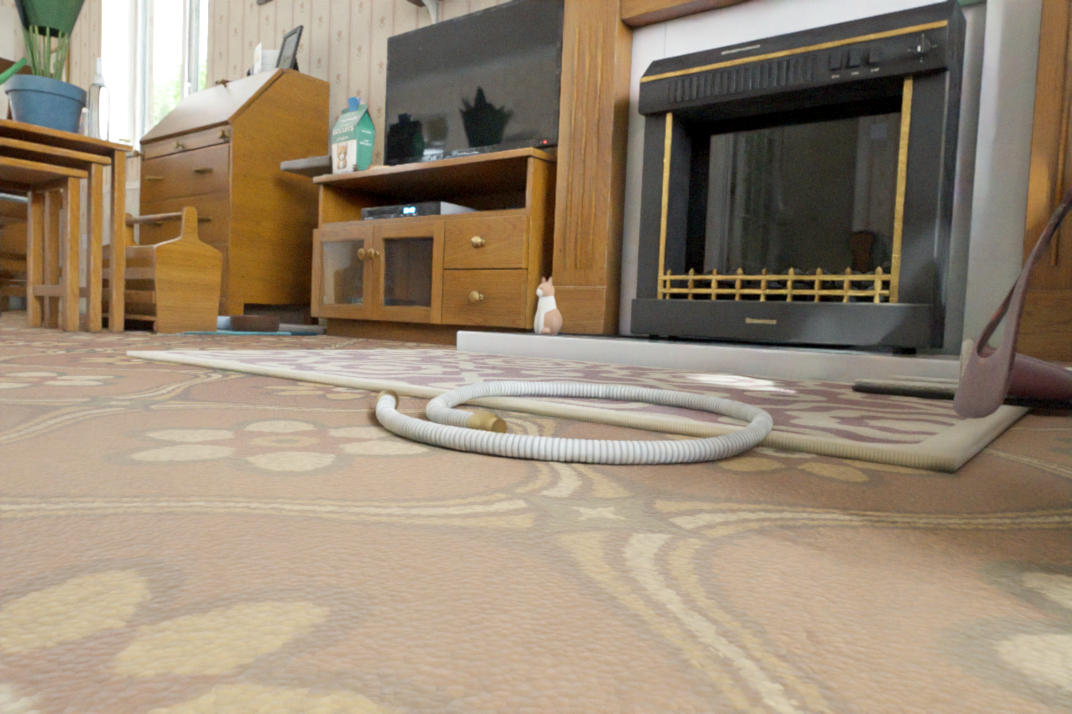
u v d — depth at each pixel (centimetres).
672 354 132.8
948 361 106.1
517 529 28.6
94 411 54.4
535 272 193.7
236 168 273.8
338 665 16.9
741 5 162.9
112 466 36.5
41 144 192.3
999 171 133.8
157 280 202.5
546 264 197.2
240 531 26.8
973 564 26.7
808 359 118.1
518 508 31.8
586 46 178.8
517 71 214.2
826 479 41.1
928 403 82.1
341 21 302.0
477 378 89.2
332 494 32.8
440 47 233.1
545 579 23.2
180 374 86.5
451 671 16.9
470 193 249.6
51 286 194.8
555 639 18.8
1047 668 18.4
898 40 129.1
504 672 17.0
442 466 40.0
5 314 353.9
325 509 30.3
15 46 508.8
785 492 37.3
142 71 452.3
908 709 16.1
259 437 46.5
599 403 67.3
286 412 58.4
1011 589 24.2
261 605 20.2
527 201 191.0
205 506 29.9
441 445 45.4
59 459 37.5
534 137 210.8
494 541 26.9
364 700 15.5
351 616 19.7
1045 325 123.1
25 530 25.8
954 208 141.2
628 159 180.9
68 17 199.7
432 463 40.7
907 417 66.9
